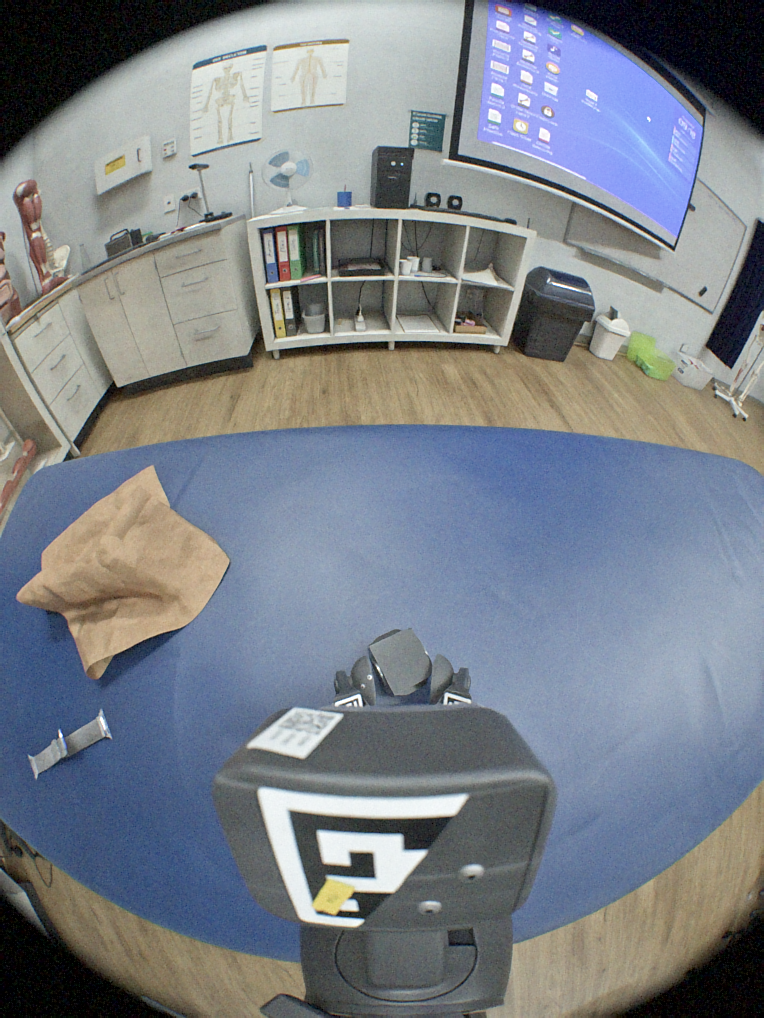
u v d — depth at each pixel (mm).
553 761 216
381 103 686
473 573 314
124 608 253
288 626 274
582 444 439
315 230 1375
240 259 1246
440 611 291
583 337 2172
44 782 129
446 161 813
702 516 382
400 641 231
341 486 363
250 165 907
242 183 996
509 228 1179
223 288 1198
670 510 381
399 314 1883
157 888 109
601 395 1790
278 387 1574
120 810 149
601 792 194
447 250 1496
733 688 233
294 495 353
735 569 332
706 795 164
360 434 413
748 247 928
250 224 1015
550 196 1203
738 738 194
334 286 1722
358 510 347
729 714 215
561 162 799
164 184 804
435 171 1114
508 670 263
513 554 328
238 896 129
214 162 813
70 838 102
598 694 248
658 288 1677
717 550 348
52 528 303
